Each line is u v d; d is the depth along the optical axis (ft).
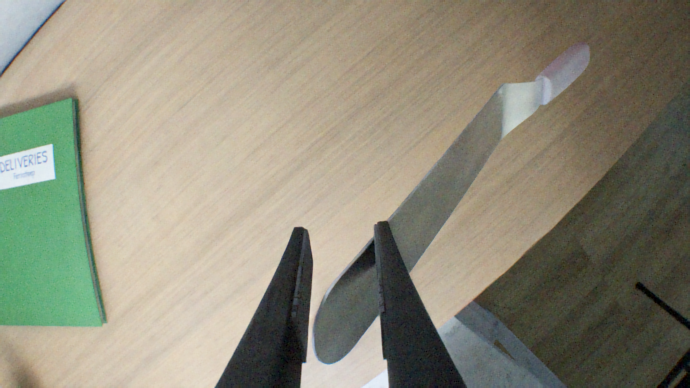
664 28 1.145
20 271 1.154
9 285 1.157
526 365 2.887
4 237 1.150
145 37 1.164
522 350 3.072
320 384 1.200
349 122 1.169
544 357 4.186
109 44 1.165
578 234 4.129
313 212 1.180
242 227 1.183
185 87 1.169
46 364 1.210
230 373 0.301
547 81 0.846
